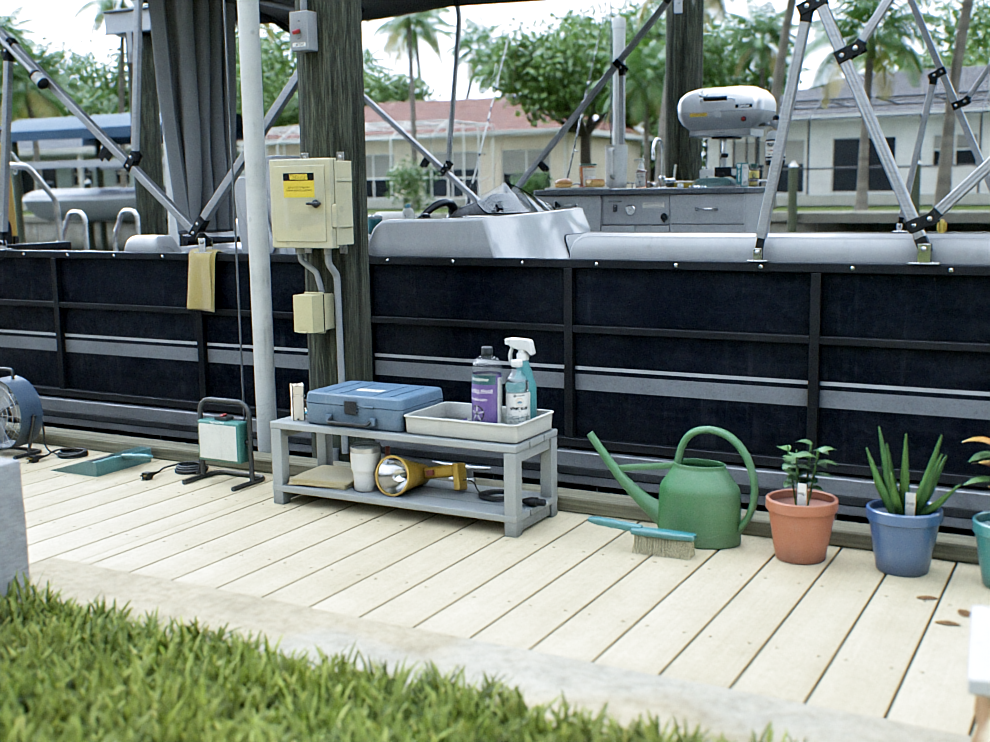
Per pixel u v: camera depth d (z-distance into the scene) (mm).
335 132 3718
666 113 6741
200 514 3304
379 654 2181
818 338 3590
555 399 4085
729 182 5932
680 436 3880
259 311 4108
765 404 3725
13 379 4074
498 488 3314
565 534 3060
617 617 2460
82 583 2606
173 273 4859
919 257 3398
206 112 5275
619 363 3948
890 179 3412
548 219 4602
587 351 3999
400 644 2230
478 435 3060
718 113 6009
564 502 3270
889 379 3530
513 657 2156
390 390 3305
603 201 6083
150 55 8624
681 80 6638
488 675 2077
